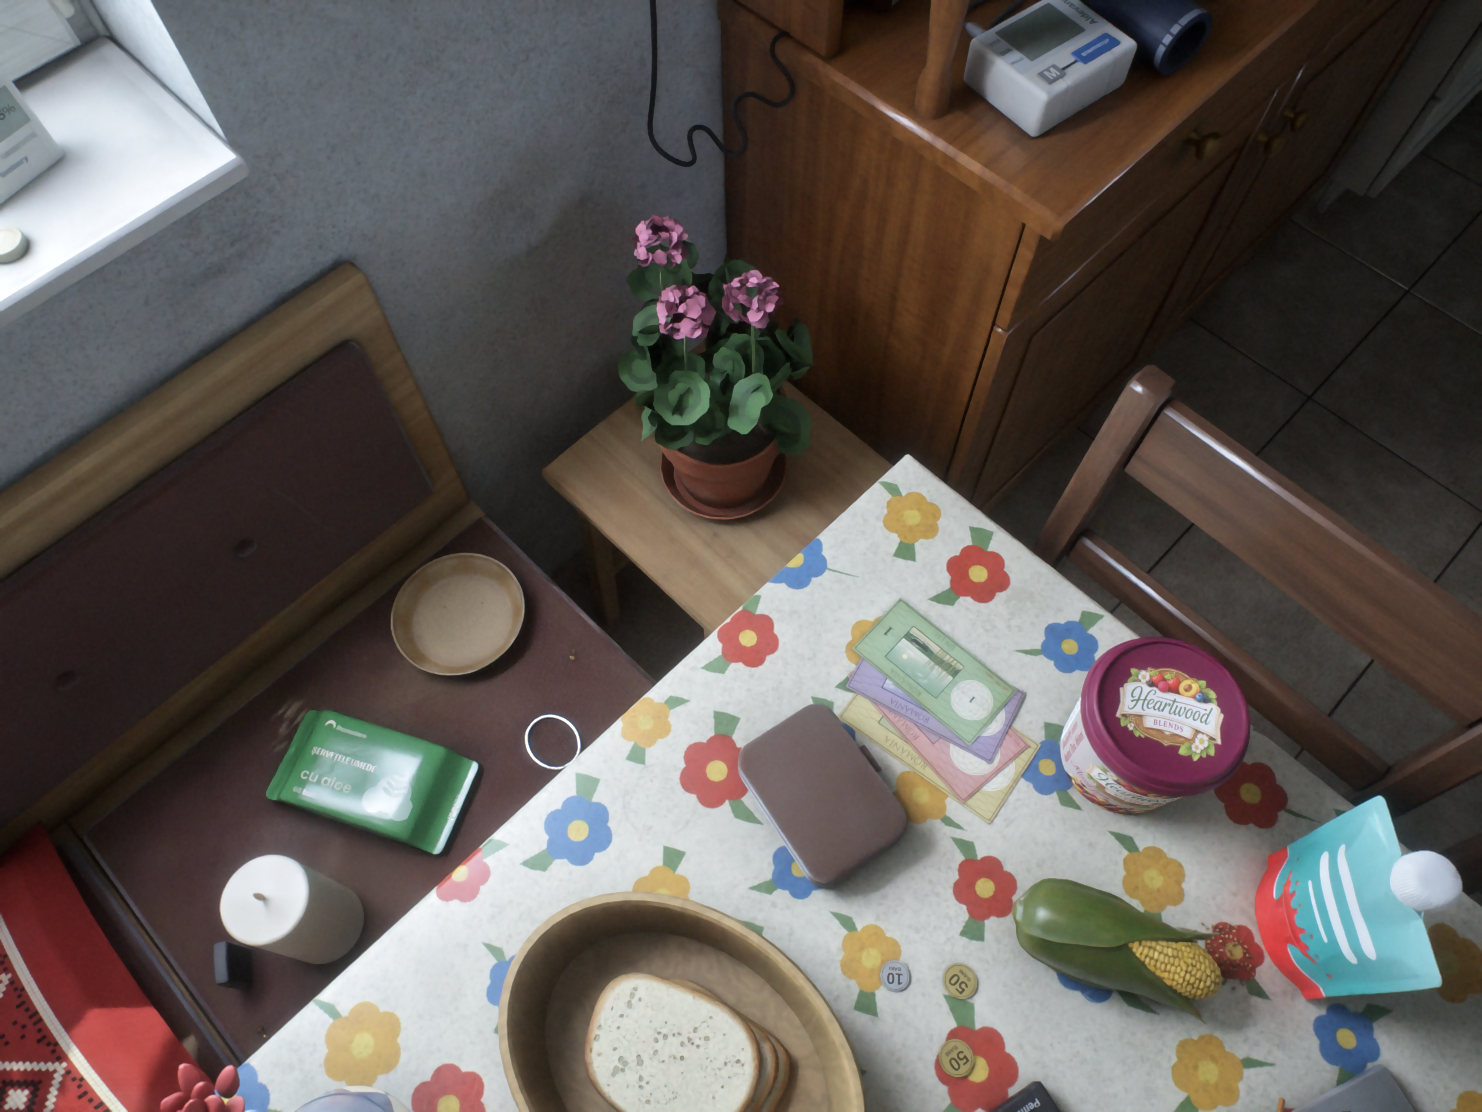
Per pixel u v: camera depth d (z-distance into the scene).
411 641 1.191
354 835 1.105
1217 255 1.684
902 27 1.060
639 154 1.167
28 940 0.976
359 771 1.089
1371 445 1.840
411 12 0.850
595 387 1.411
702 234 1.360
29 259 0.749
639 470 1.309
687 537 1.267
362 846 1.100
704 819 0.818
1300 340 1.940
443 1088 0.738
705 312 0.963
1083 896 0.739
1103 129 0.995
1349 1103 0.717
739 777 0.832
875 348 1.313
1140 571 0.954
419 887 1.081
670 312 0.950
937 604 0.896
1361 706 1.632
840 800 0.793
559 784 0.832
